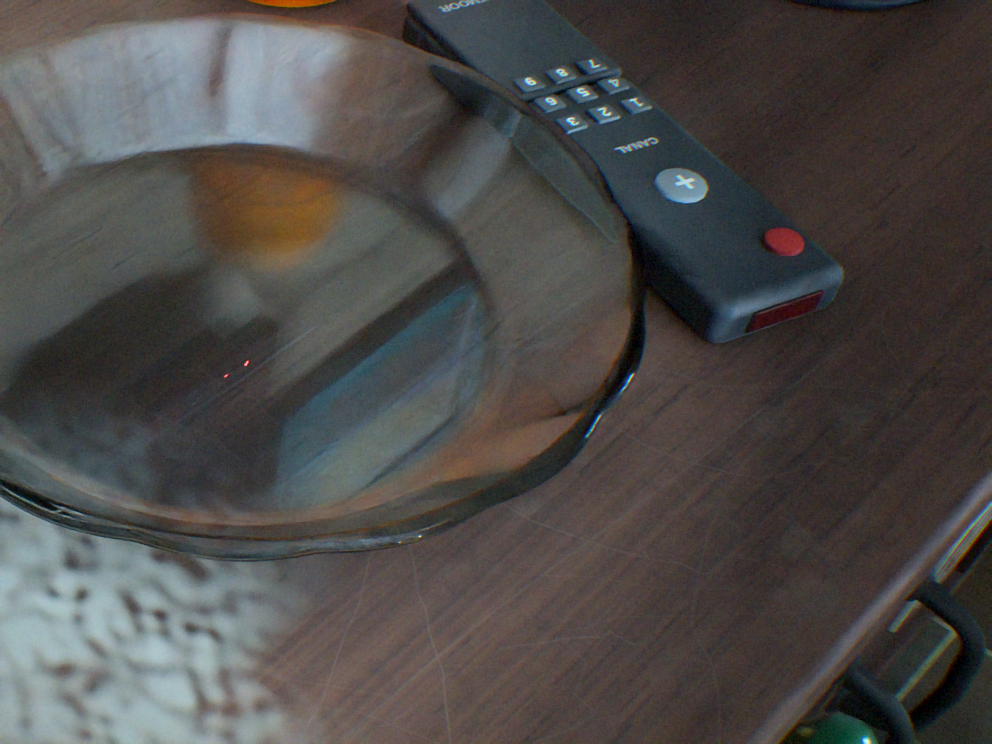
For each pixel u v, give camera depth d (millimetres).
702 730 333
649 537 370
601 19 525
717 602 356
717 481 381
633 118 458
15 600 364
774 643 348
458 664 347
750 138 476
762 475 382
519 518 375
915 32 513
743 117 484
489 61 481
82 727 339
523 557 367
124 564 370
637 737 332
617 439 392
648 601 357
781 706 337
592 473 385
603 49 513
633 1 532
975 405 396
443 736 334
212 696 343
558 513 376
